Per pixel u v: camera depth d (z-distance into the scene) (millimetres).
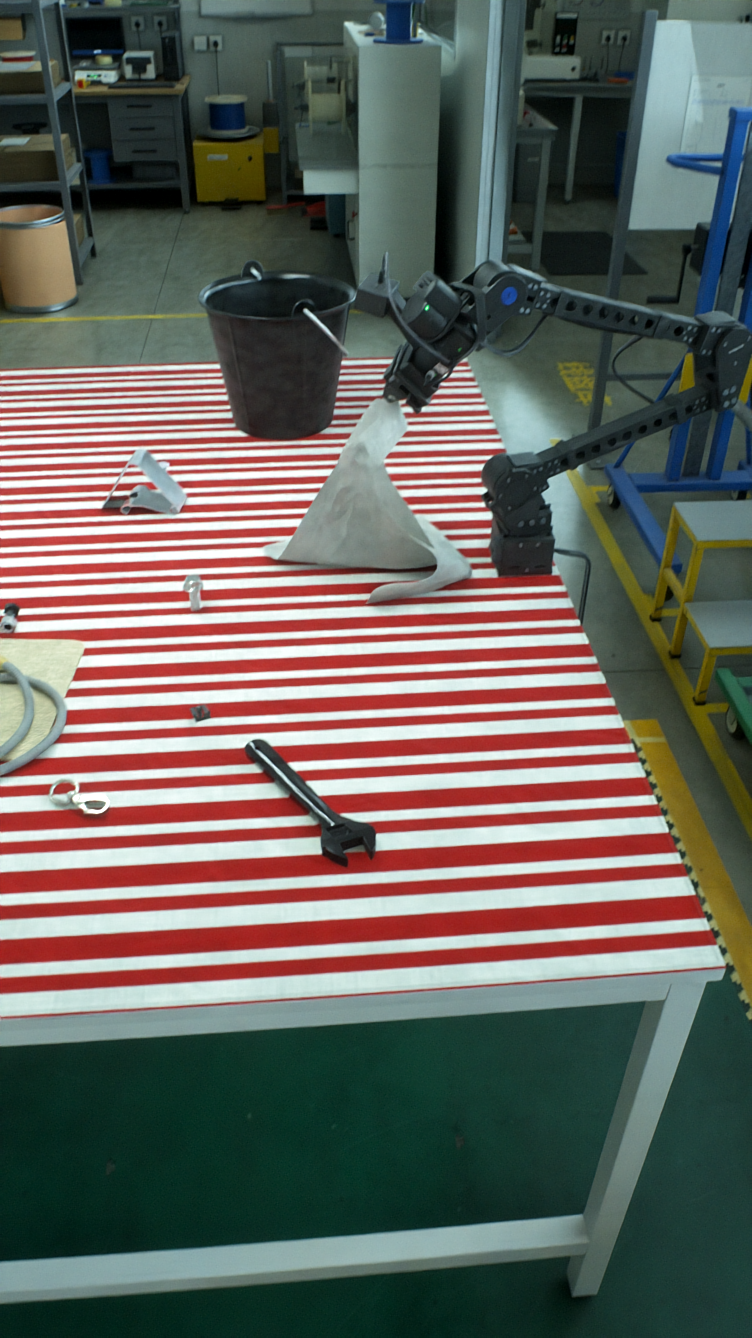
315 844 1198
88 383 2322
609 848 1195
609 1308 1595
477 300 1373
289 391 2004
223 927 1100
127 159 6940
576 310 1455
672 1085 1906
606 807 1249
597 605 3212
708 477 3559
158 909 1119
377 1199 1734
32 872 1159
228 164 7205
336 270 6081
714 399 1595
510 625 1559
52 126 5325
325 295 2103
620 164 7501
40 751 1306
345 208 6554
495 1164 1784
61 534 1771
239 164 7211
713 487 3552
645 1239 1681
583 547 3497
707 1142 1816
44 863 1170
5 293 5437
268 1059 1945
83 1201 1725
